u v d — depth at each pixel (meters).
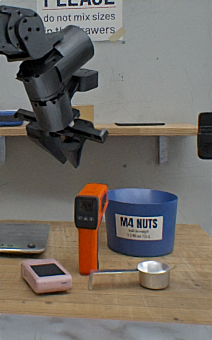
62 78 0.747
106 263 0.973
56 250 1.055
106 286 0.861
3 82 1.316
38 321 0.720
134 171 1.272
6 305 0.792
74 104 1.267
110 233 1.046
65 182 1.299
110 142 1.279
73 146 0.781
